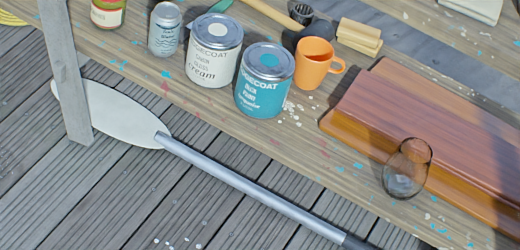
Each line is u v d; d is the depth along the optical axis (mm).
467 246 1620
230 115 1744
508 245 1639
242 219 1905
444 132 1763
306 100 1815
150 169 1954
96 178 1908
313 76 1787
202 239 1848
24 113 1999
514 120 1894
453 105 1869
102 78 2124
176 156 1995
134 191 1903
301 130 1752
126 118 2018
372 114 1760
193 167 1982
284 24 1934
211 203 1920
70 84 1829
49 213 1820
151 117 2039
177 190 1927
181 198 1914
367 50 1940
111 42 1829
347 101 1773
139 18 1898
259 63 1687
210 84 1774
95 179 1906
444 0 1234
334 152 1726
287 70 1685
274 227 1906
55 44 1769
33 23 1843
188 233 1852
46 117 2003
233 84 1808
